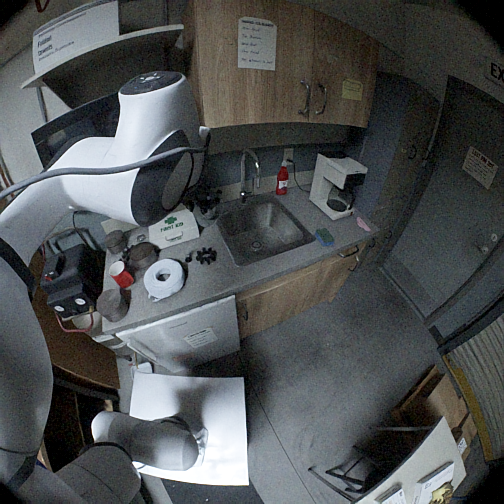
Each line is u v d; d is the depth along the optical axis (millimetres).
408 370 1164
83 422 759
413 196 1303
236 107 570
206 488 699
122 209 167
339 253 1032
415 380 1085
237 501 628
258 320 1220
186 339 926
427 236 1311
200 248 921
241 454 463
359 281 1844
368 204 1218
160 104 144
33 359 62
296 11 327
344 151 1256
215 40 374
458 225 977
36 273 718
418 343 1309
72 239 888
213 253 870
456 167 842
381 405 1023
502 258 580
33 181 85
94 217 883
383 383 1143
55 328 755
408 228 1498
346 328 1518
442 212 1102
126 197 158
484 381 585
